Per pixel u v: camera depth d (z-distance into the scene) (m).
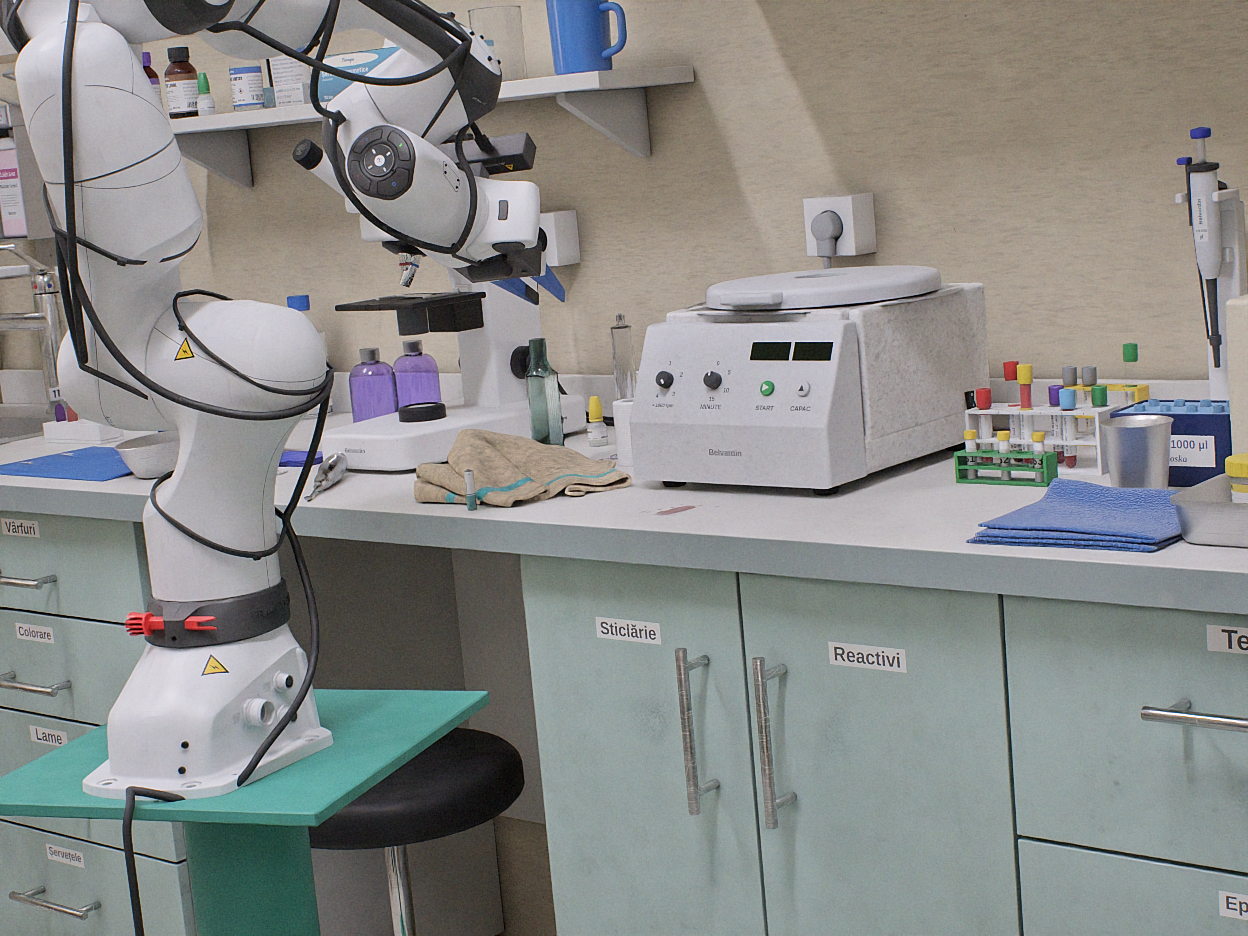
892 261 2.536
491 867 3.161
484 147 2.120
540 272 2.176
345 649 2.918
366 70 2.802
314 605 1.795
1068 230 2.378
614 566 2.126
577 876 2.240
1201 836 1.757
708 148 2.682
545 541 2.135
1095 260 2.364
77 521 2.711
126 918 2.802
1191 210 2.161
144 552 2.651
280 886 1.811
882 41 2.490
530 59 2.847
